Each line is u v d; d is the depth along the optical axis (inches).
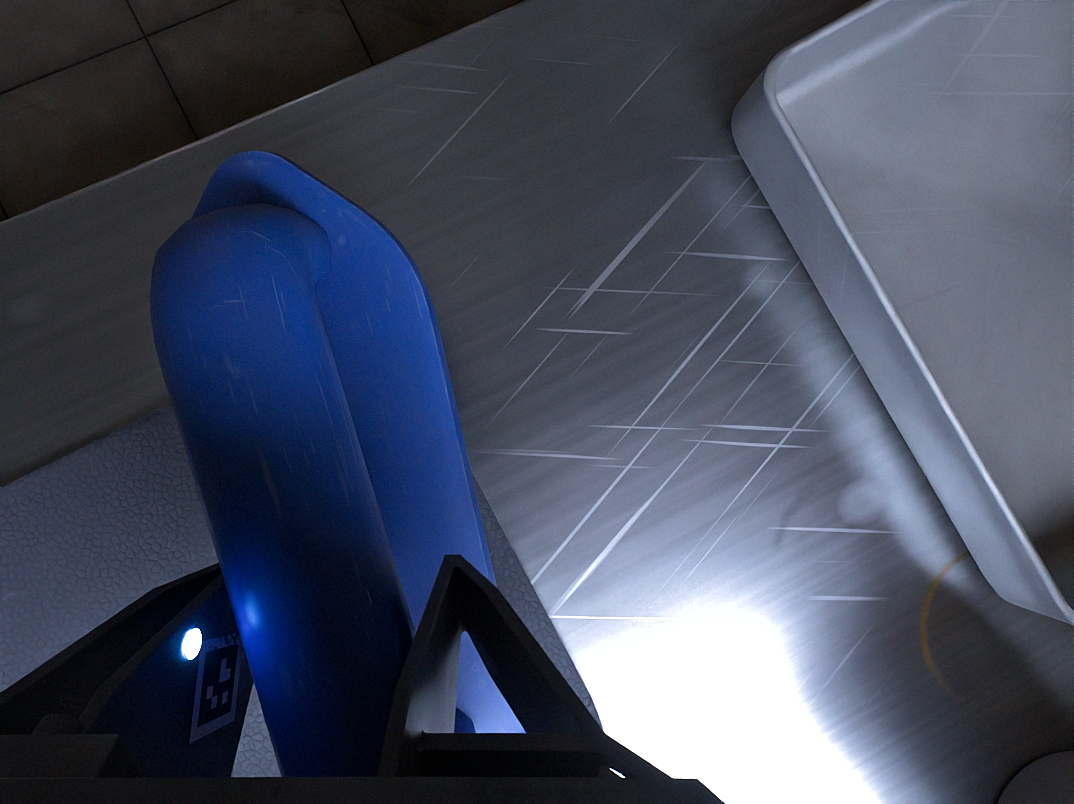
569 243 7.93
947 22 8.38
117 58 40.81
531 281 7.87
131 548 7.18
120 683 3.36
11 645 7.04
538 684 3.91
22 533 7.08
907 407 7.65
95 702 3.26
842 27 7.13
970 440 7.09
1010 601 7.96
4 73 40.15
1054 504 8.30
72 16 40.64
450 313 7.77
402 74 7.81
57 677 3.89
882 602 8.17
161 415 7.26
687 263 8.07
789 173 7.31
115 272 7.42
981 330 8.29
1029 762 8.28
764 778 7.95
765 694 7.98
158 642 3.71
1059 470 8.32
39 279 7.34
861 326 7.61
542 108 7.96
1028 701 8.31
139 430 7.23
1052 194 8.44
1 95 40.09
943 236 8.28
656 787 2.08
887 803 8.09
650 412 7.96
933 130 8.31
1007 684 8.29
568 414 7.86
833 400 8.19
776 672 8.01
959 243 8.30
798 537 8.09
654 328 8.00
